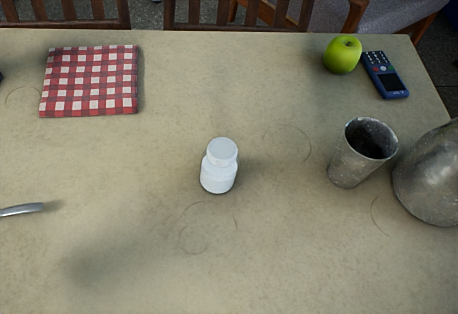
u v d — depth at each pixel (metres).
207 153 0.521
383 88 0.696
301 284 0.506
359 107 0.686
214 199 0.574
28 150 0.614
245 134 0.644
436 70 1.817
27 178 0.585
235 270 0.514
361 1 1.250
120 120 0.654
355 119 0.538
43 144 0.621
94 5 1.032
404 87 0.698
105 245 0.529
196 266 0.516
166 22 1.047
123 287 0.498
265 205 0.570
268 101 0.688
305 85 0.713
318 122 0.663
